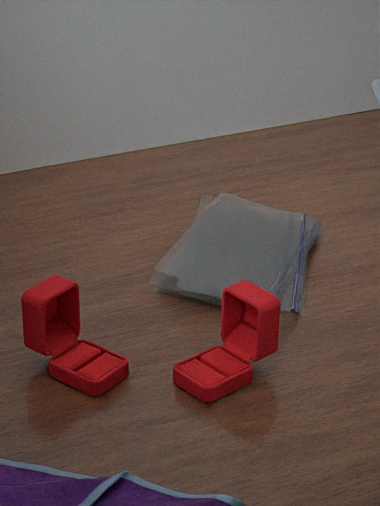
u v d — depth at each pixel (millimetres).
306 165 1612
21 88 1540
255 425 1160
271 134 1689
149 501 1060
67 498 1052
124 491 1073
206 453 1124
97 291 1351
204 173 1589
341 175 1590
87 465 1108
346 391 1206
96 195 1535
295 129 1703
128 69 1586
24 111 1555
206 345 1268
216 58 1628
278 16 1637
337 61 1703
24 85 1540
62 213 1495
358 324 1304
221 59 1632
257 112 1689
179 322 1303
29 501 1040
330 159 1628
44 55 1533
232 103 1667
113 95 1594
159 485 1087
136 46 1576
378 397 1198
